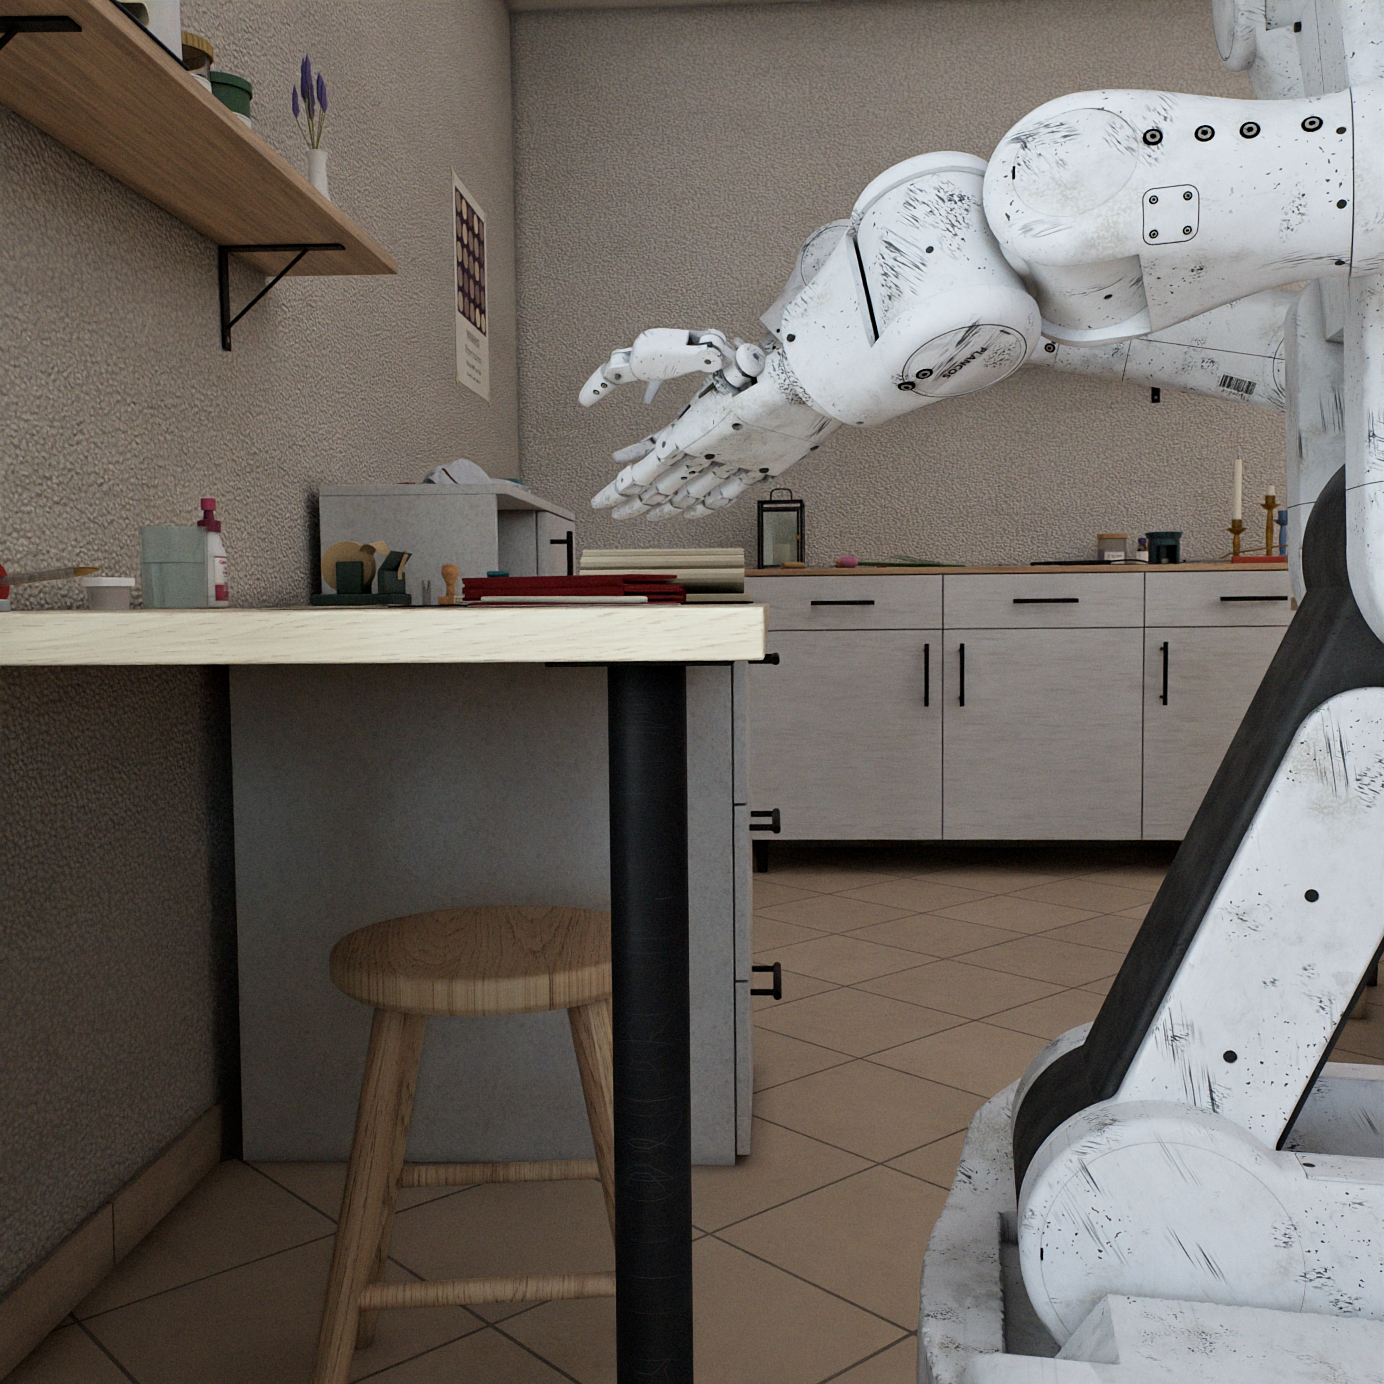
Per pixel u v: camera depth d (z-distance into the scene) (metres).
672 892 0.710
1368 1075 0.906
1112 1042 0.837
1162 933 0.836
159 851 1.767
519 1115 1.903
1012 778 3.814
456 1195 1.807
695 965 1.876
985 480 4.228
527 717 1.866
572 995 1.163
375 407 2.740
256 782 1.892
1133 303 0.678
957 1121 2.045
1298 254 0.622
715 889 1.867
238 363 2.039
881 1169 1.876
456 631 0.661
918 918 3.345
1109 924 3.269
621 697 0.703
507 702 1.866
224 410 1.985
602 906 1.877
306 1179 1.864
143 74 1.342
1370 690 0.760
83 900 1.574
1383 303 0.715
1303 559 0.868
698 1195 1.799
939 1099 2.135
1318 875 0.771
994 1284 0.887
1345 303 0.755
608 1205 1.189
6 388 1.426
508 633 0.660
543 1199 1.792
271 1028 1.914
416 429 3.055
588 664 0.674
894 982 2.787
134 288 1.711
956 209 0.664
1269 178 0.605
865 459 4.243
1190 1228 0.763
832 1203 1.772
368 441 2.691
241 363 2.051
